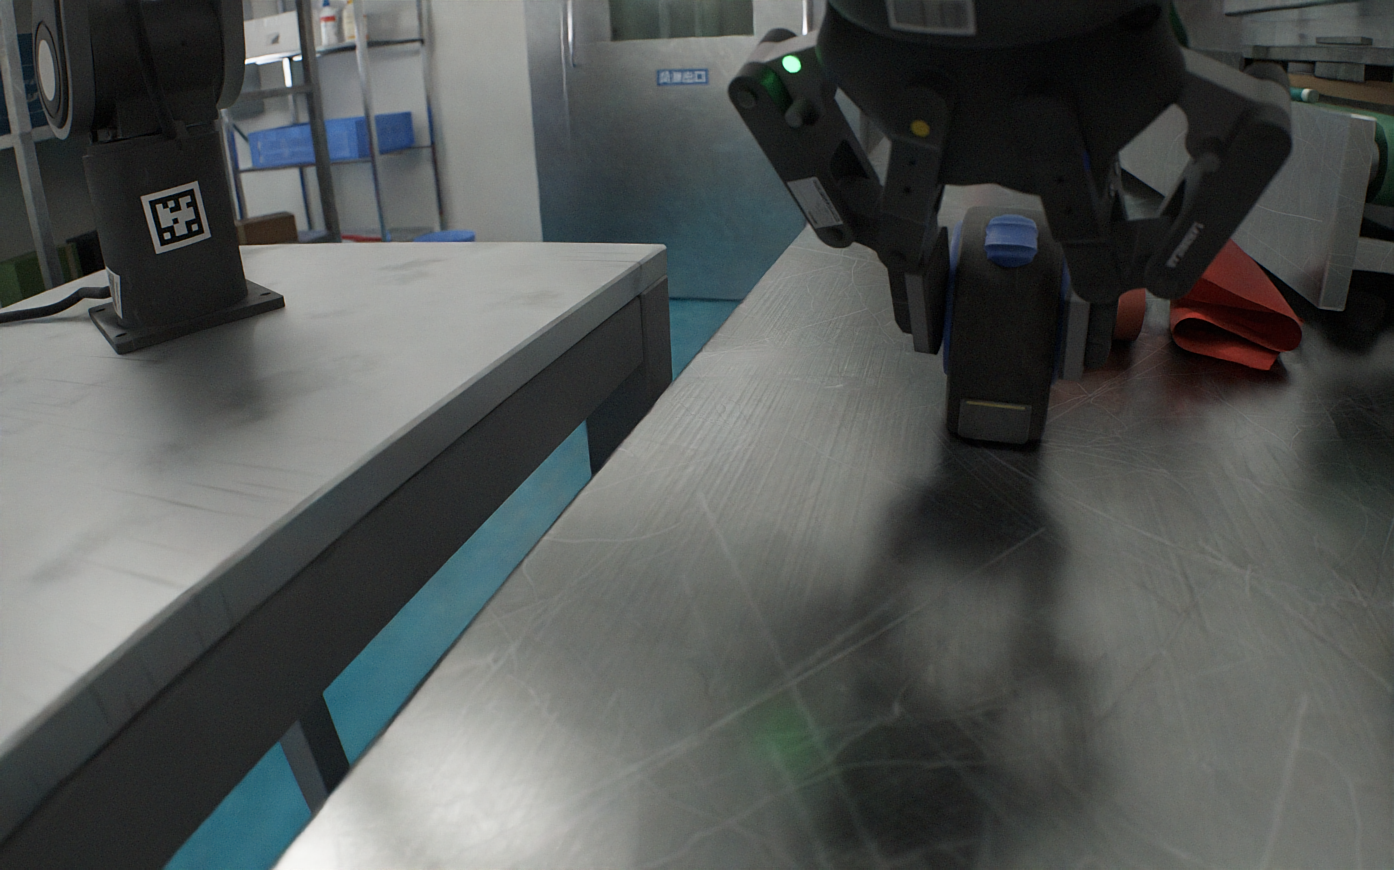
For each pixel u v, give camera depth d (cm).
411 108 362.6
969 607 18.2
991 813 13.0
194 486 20.2
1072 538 20.6
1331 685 14.7
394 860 12.3
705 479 24.2
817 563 20.1
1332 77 66.7
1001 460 24.7
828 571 19.8
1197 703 14.8
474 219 378.1
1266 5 77.5
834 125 22.2
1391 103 56.2
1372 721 13.6
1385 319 37.9
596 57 298.9
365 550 22.1
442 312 33.8
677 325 301.8
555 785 13.9
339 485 20.6
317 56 363.1
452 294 36.4
